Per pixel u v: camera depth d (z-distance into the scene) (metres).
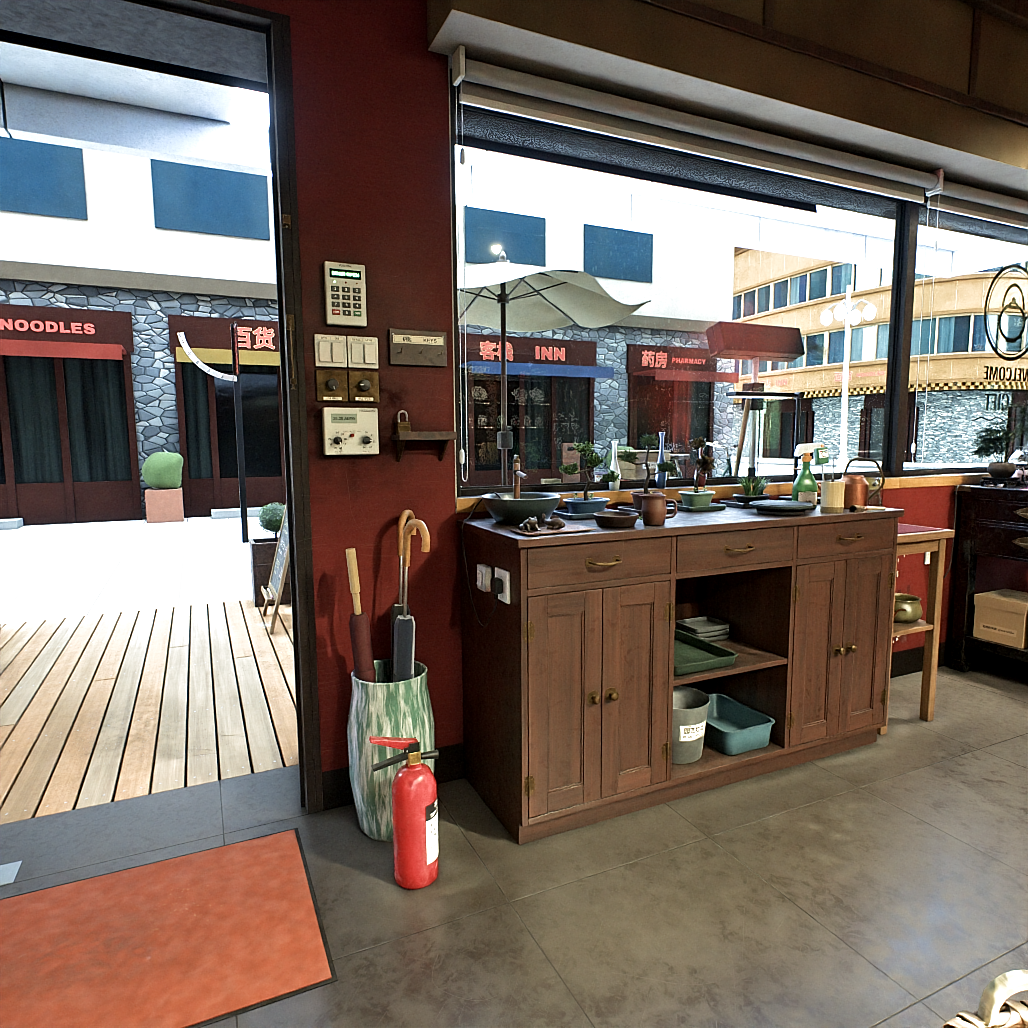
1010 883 1.654
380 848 1.810
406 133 1.897
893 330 2.970
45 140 3.373
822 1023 1.263
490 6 1.760
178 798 2.069
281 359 1.861
